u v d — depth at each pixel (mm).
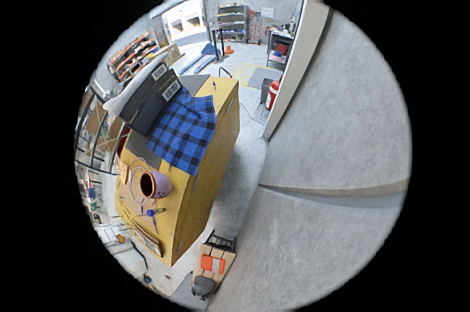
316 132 268
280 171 519
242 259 407
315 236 120
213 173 627
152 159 347
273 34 1112
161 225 267
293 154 417
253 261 279
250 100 1528
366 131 83
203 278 387
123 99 163
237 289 162
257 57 2064
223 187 1153
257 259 264
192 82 483
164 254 210
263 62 1966
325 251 72
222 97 443
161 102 389
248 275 216
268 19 1399
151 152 356
